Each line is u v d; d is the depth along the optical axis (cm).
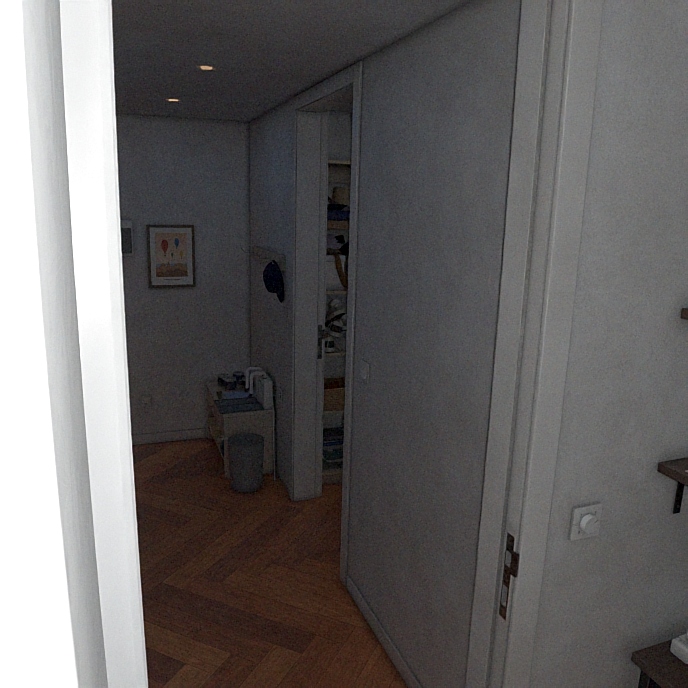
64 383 16.6
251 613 282.4
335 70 272.9
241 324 484.4
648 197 127.8
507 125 163.4
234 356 488.0
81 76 22.5
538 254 123.2
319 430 388.8
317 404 384.3
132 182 433.5
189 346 473.5
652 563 154.2
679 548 156.8
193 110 402.7
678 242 133.5
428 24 199.3
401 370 233.3
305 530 357.1
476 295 182.3
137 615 28.2
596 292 128.3
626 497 145.2
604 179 122.7
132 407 468.1
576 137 116.6
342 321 394.7
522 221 125.5
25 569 13.4
